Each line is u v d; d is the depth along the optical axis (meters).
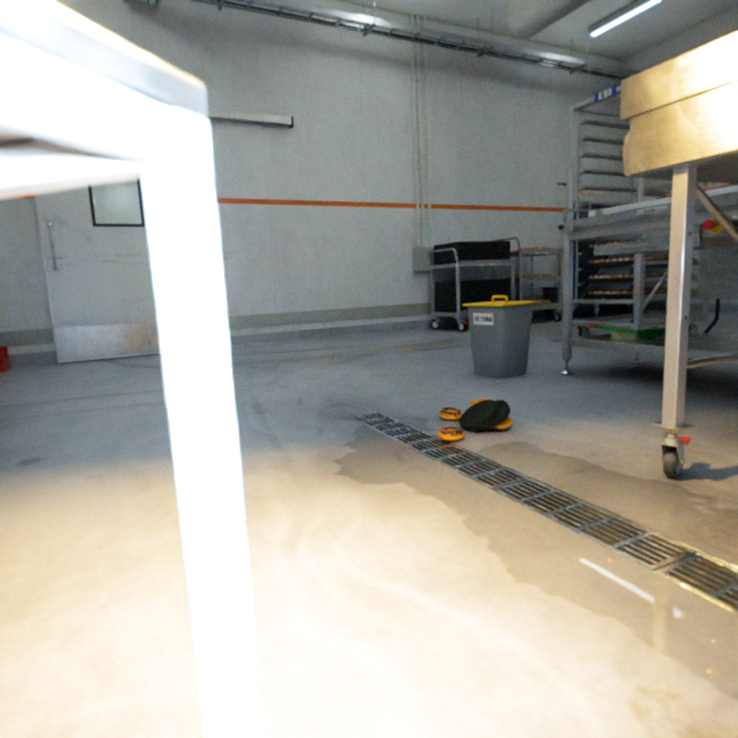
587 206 4.632
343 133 5.721
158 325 5.066
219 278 0.272
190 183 0.250
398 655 0.836
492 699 0.740
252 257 5.449
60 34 0.185
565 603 0.948
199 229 0.256
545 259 7.238
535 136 6.897
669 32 6.632
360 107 5.770
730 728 0.676
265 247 5.496
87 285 4.758
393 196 6.084
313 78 5.500
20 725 0.733
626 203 4.713
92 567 1.152
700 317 4.415
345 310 5.985
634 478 1.506
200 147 0.256
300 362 4.139
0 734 0.720
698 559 1.074
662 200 2.526
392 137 5.986
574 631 0.873
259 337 5.584
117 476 1.725
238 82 5.175
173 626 0.935
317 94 5.540
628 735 0.672
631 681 0.761
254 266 5.469
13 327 4.599
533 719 0.703
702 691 0.737
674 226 1.372
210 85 5.065
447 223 6.458
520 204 6.926
